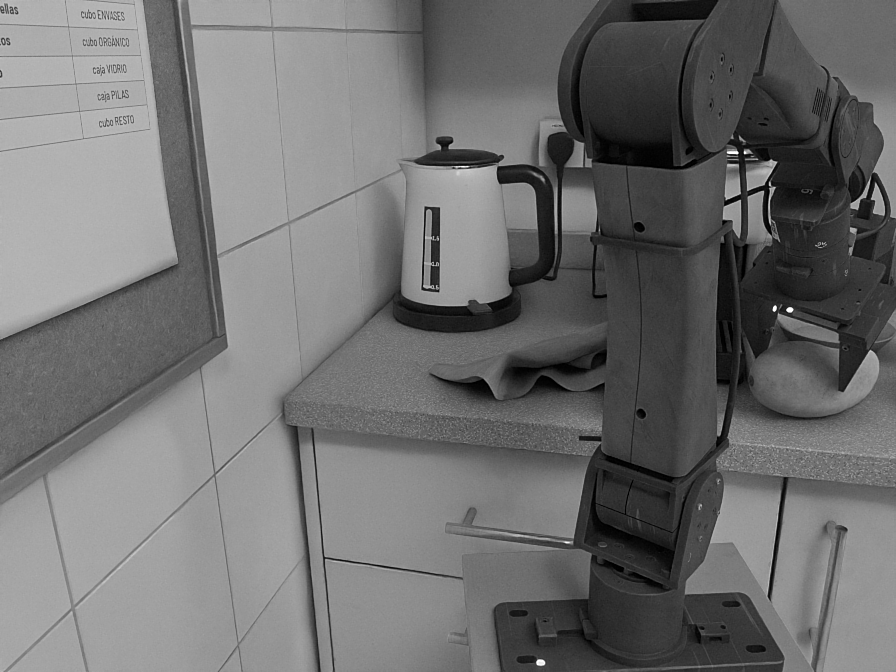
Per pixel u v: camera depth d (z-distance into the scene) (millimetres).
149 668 680
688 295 448
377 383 907
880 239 726
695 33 388
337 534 947
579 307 1149
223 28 728
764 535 806
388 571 945
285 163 862
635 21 461
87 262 550
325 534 951
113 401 593
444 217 1034
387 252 1200
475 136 1339
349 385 903
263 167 816
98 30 548
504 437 817
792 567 809
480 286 1059
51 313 518
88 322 561
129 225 594
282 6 831
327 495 932
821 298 702
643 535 521
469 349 1001
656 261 449
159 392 637
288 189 873
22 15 481
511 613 587
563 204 1338
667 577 509
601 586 531
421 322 1069
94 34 545
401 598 953
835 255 670
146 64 602
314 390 892
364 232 1103
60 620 572
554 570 646
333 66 965
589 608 554
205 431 743
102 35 553
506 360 848
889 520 767
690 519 497
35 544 542
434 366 927
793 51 490
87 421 562
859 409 815
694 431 486
